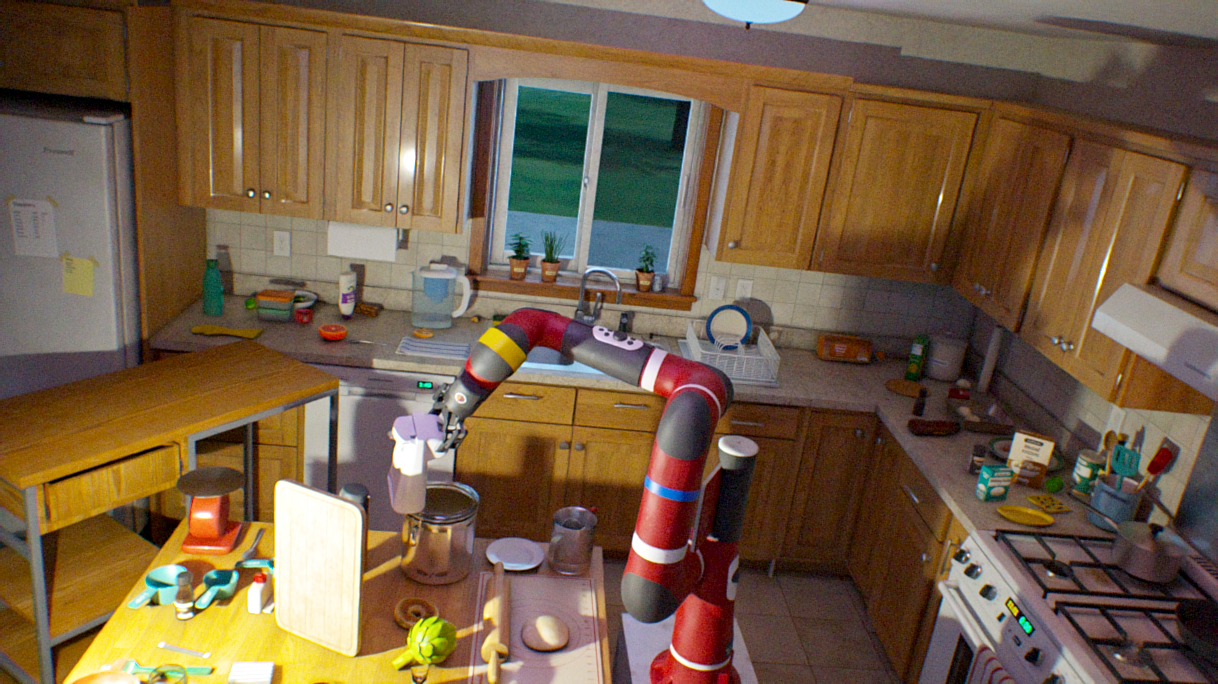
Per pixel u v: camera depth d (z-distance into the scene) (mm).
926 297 4355
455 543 2277
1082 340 2998
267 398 3022
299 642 2046
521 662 2070
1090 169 3044
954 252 3975
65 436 2632
